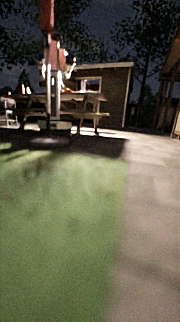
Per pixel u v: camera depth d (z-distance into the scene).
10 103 3.705
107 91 5.552
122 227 0.417
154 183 0.729
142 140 2.335
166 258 0.321
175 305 0.232
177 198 0.592
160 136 3.234
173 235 0.392
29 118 7.633
